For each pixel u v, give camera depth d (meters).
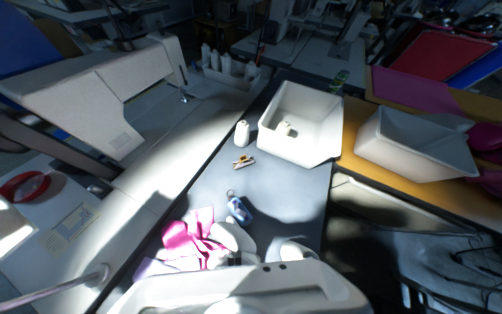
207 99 0.627
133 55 0.339
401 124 0.527
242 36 3.264
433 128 0.486
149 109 0.565
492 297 0.900
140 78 0.375
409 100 0.777
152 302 0.093
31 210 0.337
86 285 0.264
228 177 0.443
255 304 0.075
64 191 0.367
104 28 1.236
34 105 0.237
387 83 0.872
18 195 0.347
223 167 0.462
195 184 0.423
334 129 0.447
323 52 1.040
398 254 0.998
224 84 0.705
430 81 0.914
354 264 0.947
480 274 0.965
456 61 1.822
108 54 0.320
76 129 0.300
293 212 0.397
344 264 0.943
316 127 0.597
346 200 0.867
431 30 1.723
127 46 0.327
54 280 0.274
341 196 0.857
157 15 1.571
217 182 0.431
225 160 0.478
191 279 0.114
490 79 2.871
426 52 1.878
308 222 0.385
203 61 0.758
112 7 1.359
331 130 0.465
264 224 0.374
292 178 0.457
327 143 0.447
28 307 0.741
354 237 1.040
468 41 1.667
